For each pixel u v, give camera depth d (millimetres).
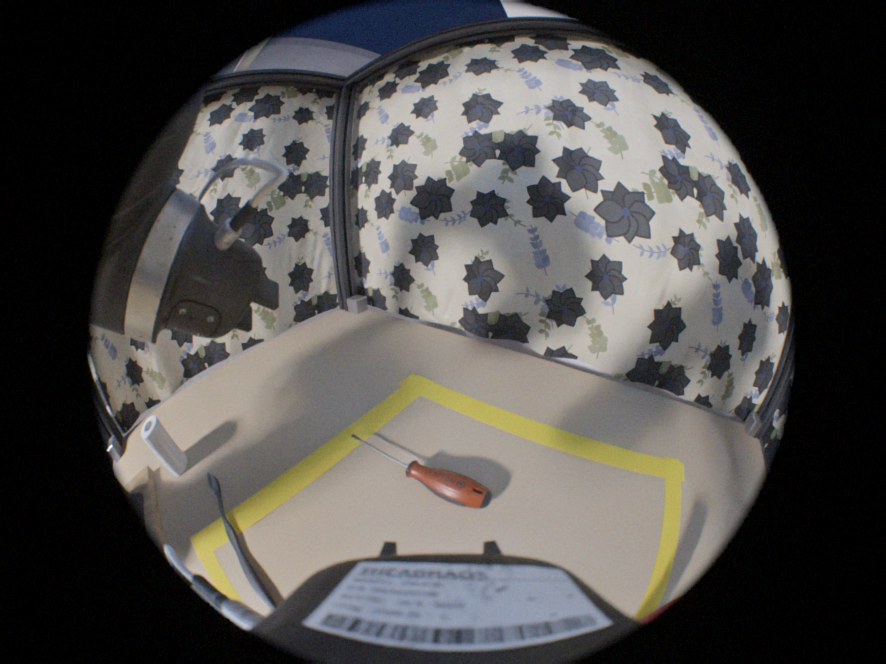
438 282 452
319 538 120
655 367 263
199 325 71
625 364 288
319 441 218
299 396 281
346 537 127
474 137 272
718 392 171
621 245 238
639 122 106
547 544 118
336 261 515
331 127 353
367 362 362
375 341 423
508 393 295
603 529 114
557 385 304
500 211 323
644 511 111
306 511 141
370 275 551
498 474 190
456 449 220
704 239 137
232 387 278
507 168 284
